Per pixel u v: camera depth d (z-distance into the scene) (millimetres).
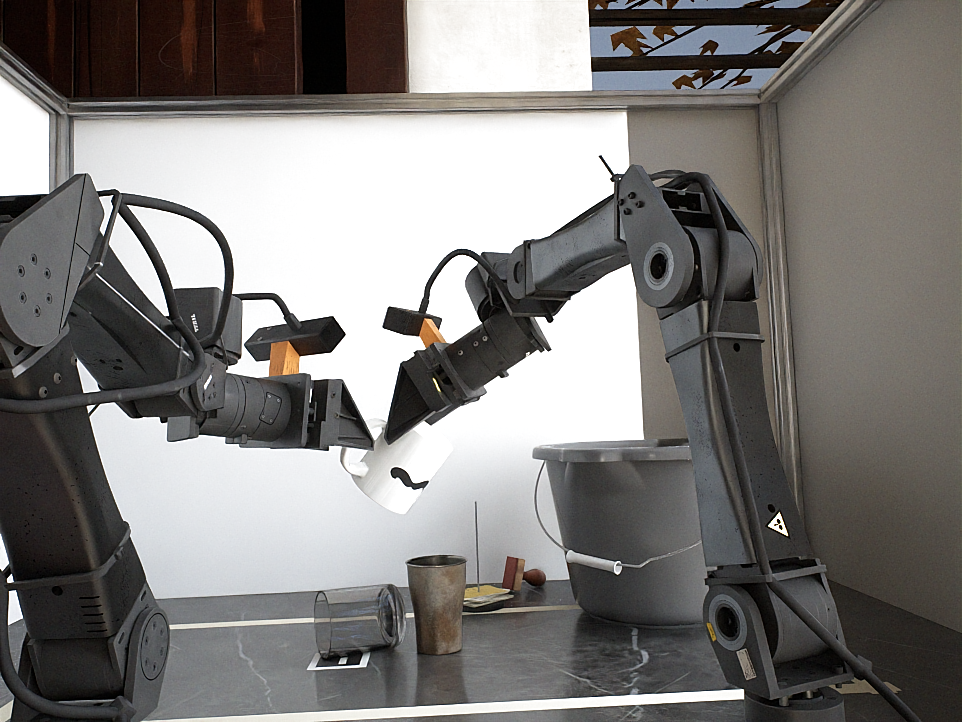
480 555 1388
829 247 1277
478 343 888
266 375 1395
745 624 526
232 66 1502
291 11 1504
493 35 1644
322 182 1429
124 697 498
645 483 1022
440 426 1403
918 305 1046
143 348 560
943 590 1013
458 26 1643
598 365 1427
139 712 508
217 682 895
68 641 506
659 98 1451
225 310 678
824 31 1223
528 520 1398
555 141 1458
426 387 863
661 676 860
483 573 1386
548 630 1063
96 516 475
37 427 429
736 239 612
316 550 1374
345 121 1440
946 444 998
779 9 2626
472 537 1390
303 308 1408
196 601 1323
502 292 874
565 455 1046
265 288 1408
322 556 1374
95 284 488
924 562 1051
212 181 1418
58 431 438
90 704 530
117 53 1516
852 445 1226
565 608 1181
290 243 1417
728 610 554
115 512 498
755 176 1472
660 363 1433
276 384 785
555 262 769
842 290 1241
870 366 1167
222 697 844
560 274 770
